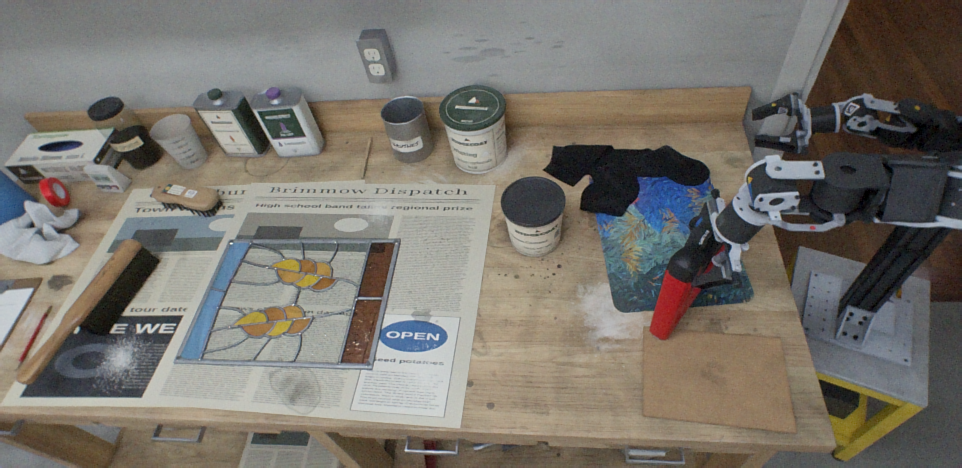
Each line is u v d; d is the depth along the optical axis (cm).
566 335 101.3
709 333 98.1
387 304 109.2
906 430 165.1
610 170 124.4
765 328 98.1
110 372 106.2
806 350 94.8
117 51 131.7
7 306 118.5
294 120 129.6
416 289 110.7
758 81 125.4
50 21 126.4
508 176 127.4
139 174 141.4
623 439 89.7
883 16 290.5
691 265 84.0
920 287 141.9
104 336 111.5
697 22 115.0
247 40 126.6
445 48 124.6
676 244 110.9
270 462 160.0
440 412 94.6
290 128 131.6
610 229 114.9
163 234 127.3
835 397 148.8
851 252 204.6
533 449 156.4
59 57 134.4
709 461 135.2
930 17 285.8
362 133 142.1
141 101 143.9
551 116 133.9
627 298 104.5
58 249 125.7
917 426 165.5
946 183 66.2
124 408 101.3
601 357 98.0
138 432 171.6
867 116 106.7
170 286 117.7
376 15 119.2
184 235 126.4
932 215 66.9
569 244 113.8
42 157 138.8
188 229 127.5
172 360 106.3
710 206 84.8
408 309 108.0
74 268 123.8
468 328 104.1
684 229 112.9
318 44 126.1
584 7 114.3
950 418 166.0
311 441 162.6
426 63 128.2
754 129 136.6
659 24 116.1
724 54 120.6
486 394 95.9
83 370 107.1
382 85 134.2
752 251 108.3
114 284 113.1
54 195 132.4
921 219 66.5
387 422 94.5
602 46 121.3
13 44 132.4
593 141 131.7
